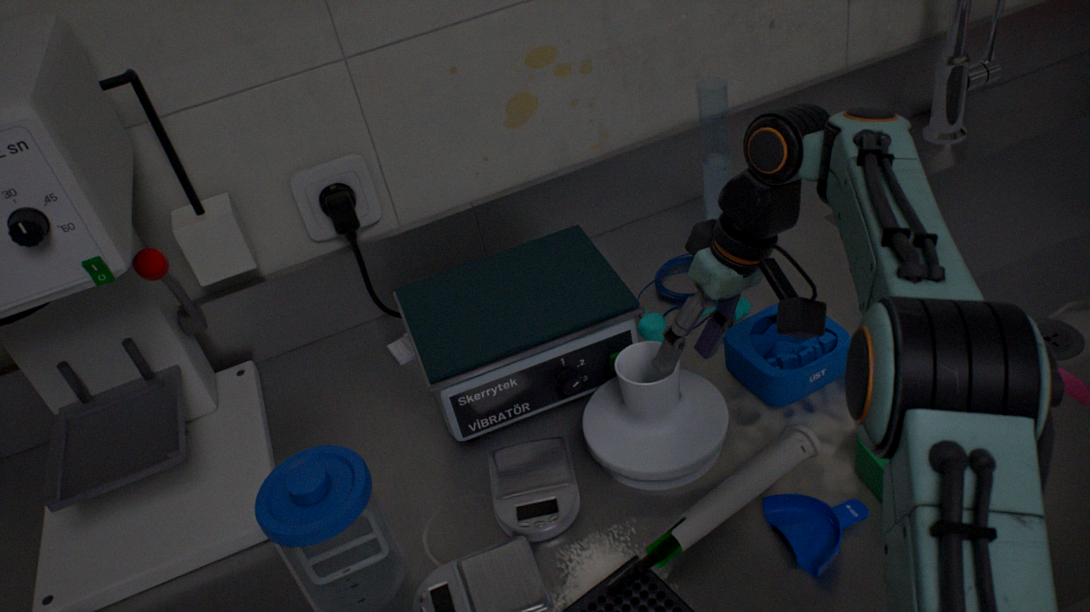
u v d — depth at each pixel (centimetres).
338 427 87.3
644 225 105.9
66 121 58.1
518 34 90.4
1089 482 66.7
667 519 71.2
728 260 61.7
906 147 48.3
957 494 29.6
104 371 81.8
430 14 86.0
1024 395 31.6
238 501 78.7
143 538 77.3
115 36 76.9
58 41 65.4
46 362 79.3
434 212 98.1
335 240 95.5
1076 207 116.7
